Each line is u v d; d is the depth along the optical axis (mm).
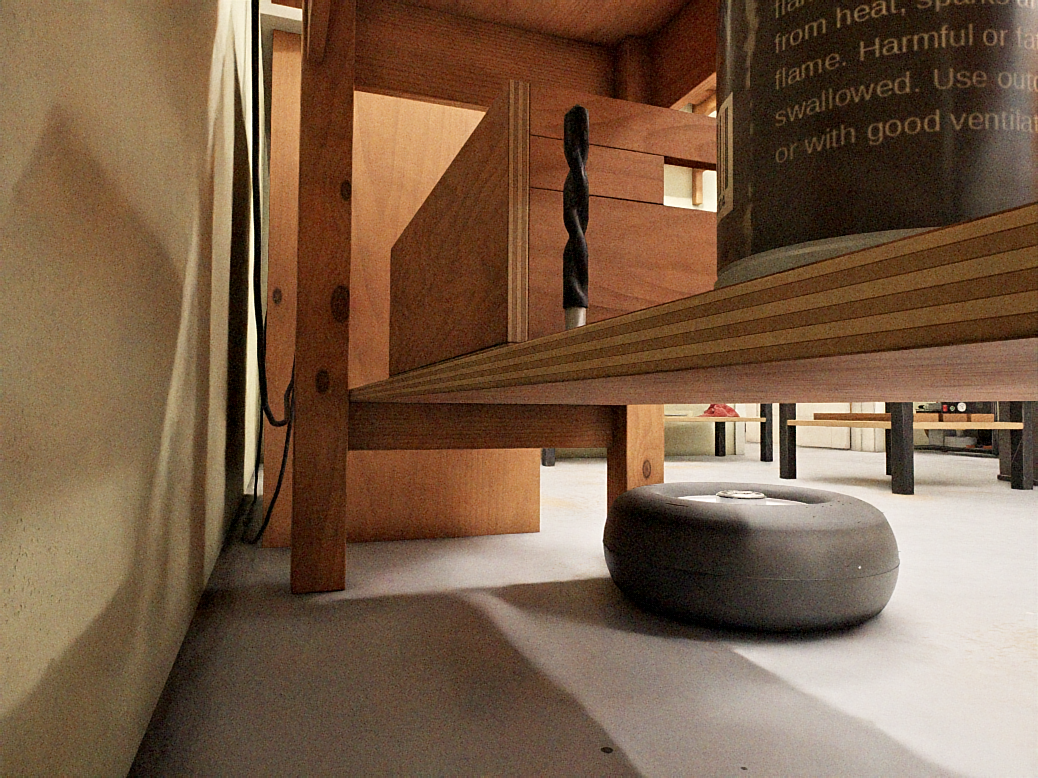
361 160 1134
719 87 143
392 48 900
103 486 333
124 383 374
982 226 84
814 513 667
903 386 223
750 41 129
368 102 1142
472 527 1179
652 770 415
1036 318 78
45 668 254
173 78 514
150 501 458
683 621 710
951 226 89
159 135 461
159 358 480
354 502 1112
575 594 811
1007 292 81
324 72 831
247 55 1464
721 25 142
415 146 1167
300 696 517
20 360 224
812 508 678
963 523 1361
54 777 268
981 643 650
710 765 421
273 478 1071
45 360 247
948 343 89
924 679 561
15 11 213
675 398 460
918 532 1254
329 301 824
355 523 1112
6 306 211
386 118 1151
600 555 1031
